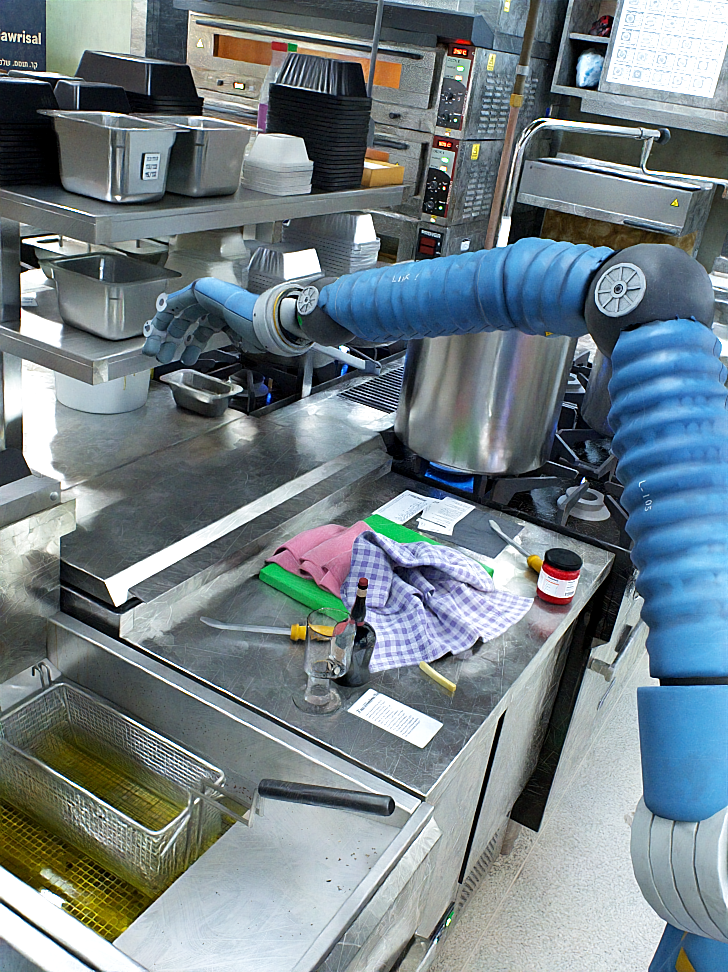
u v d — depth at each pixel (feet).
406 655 4.636
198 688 4.168
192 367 7.718
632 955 6.740
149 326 4.327
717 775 2.161
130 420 6.720
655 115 14.231
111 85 5.160
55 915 3.041
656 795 2.275
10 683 4.382
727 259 15.602
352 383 8.119
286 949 3.182
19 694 4.362
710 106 13.879
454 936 6.674
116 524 4.906
